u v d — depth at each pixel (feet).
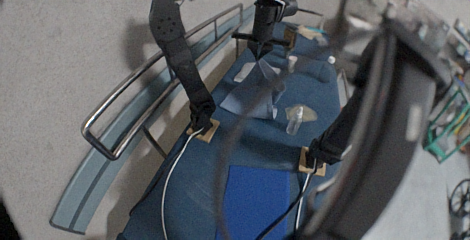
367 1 4.306
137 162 1.687
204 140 1.631
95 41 0.877
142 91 1.548
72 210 0.617
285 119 1.918
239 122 0.346
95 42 0.880
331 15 5.525
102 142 1.084
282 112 1.995
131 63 1.349
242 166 1.475
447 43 3.233
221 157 0.348
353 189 0.325
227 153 0.350
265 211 1.172
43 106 0.500
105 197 1.133
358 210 0.301
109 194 1.200
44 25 0.375
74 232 0.533
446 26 2.755
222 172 0.350
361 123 0.307
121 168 1.413
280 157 1.566
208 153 1.563
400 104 0.305
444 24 2.785
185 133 1.725
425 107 0.270
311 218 0.395
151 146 1.937
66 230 0.448
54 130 0.607
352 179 0.280
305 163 1.466
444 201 2.045
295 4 1.229
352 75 6.891
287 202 1.226
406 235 1.934
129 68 1.341
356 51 4.524
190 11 1.981
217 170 0.348
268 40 1.413
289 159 1.550
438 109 4.011
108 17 0.915
